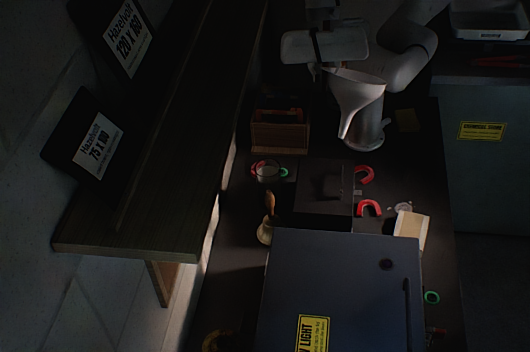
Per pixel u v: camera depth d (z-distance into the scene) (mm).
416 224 1363
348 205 1323
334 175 1395
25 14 549
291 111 1553
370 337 1042
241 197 1506
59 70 619
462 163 2038
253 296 1286
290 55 1273
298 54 1268
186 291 1194
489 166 2029
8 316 550
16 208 553
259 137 1601
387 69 1371
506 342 2065
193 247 598
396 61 1368
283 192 1509
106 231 622
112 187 645
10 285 551
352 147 1602
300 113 1554
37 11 569
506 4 1905
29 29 557
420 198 1462
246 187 1531
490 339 2078
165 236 612
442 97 1843
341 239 1207
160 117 744
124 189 661
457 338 1181
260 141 1612
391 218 1421
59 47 617
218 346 1143
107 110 688
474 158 2013
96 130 658
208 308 1272
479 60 1780
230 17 934
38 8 571
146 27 775
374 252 1177
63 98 632
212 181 666
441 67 1794
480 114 1870
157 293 988
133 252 606
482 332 2100
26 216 572
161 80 793
